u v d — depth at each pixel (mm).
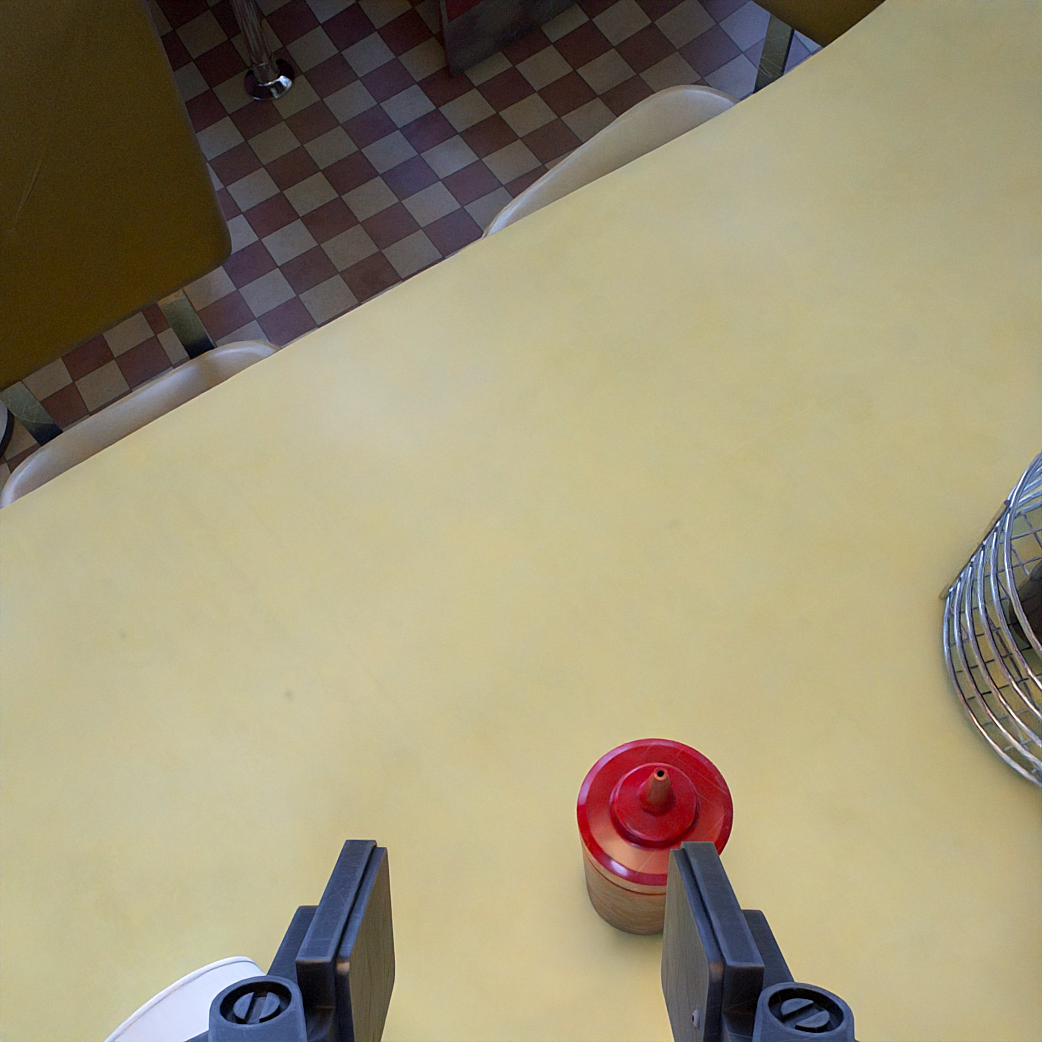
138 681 574
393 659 557
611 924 488
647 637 540
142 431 629
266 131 2014
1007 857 479
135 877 537
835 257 599
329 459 603
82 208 830
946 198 602
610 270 618
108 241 864
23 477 990
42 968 529
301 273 1879
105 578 599
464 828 521
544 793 521
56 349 930
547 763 525
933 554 532
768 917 486
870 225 603
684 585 546
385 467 596
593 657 540
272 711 557
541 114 1925
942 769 496
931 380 564
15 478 993
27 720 576
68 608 596
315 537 588
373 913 146
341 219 1909
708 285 605
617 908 422
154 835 543
